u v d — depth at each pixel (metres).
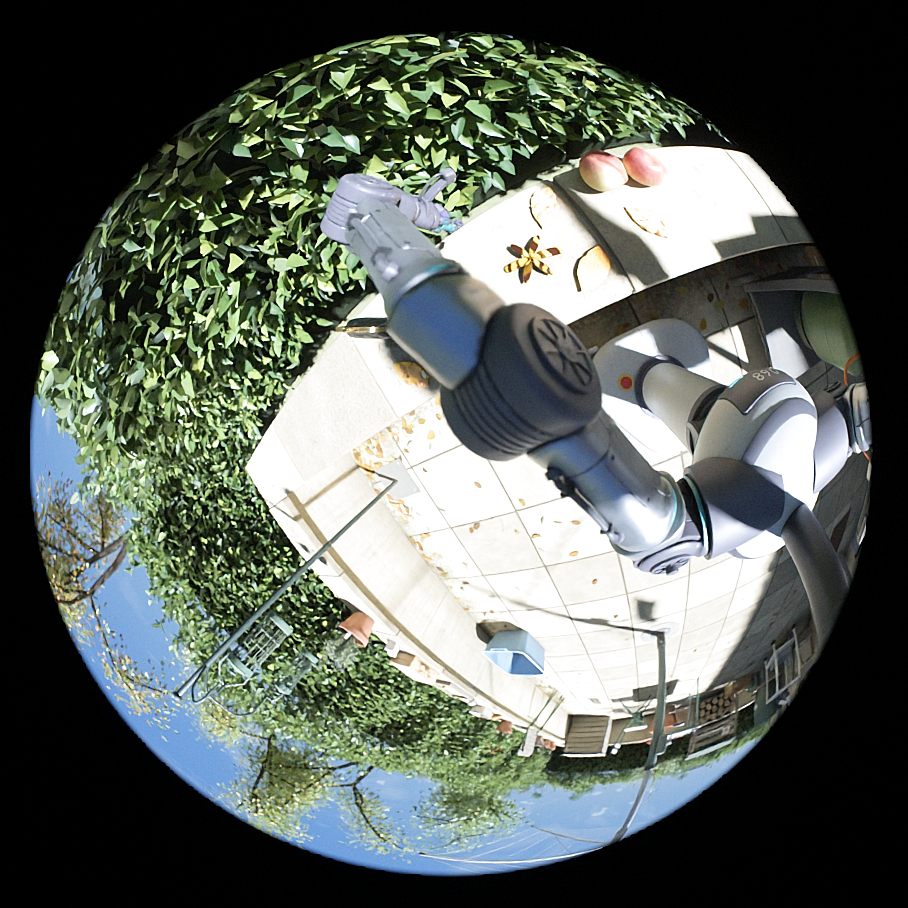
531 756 2.187
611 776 1.212
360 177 0.125
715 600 0.921
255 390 0.863
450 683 1.389
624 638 1.343
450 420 0.167
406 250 0.130
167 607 0.616
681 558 0.179
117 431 0.261
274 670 0.950
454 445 1.225
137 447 0.369
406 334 0.140
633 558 0.206
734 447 0.157
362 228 0.129
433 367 0.149
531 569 1.373
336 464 1.429
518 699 1.830
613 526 0.184
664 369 0.471
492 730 1.843
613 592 1.218
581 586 1.288
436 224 0.228
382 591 1.351
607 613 1.301
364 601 1.208
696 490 0.184
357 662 1.474
